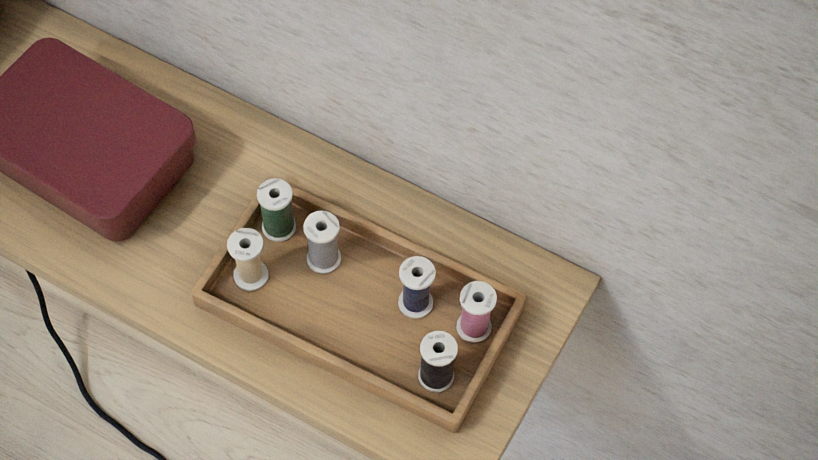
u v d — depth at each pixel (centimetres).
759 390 103.0
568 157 90.6
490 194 100.0
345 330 98.0
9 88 102.1
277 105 106.0
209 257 101.3
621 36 77.5
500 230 102.8
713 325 98.6
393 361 97.0
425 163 101.3
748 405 105.9
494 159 95.7
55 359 161.3
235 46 101.8
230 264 100.4
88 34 110.7
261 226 101.9
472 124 93.4
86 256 101.1
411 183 104.7
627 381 113.5
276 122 107.0
